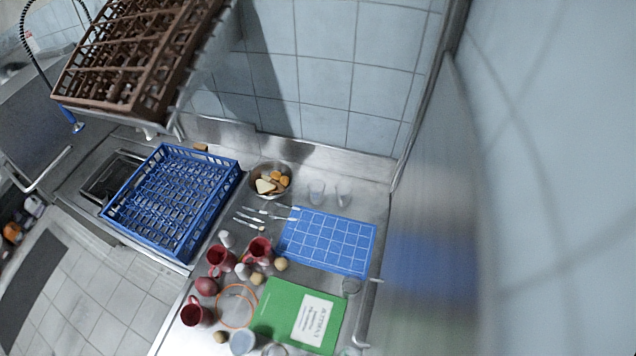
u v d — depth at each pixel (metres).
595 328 0.079
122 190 0.982
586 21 0.120
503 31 0.283
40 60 1.053
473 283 0.201
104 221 0.967
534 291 0.148
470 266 0.219
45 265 1.513
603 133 0.110
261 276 0.803
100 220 0.970
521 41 0.233
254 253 0.872
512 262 0.192
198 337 0.681
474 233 0.231
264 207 1.037
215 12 0.595
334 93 0.869
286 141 1.108
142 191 1.081
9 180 1.450
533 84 0.207
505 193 0.238
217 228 0.967
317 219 0.993
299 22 0.704
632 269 0.068
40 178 0.949
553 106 0.171
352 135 0.993
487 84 0.333
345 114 0.925
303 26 0.711
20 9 0.896
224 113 1.125
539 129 0.191
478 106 0.361
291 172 1.066
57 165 1.077
